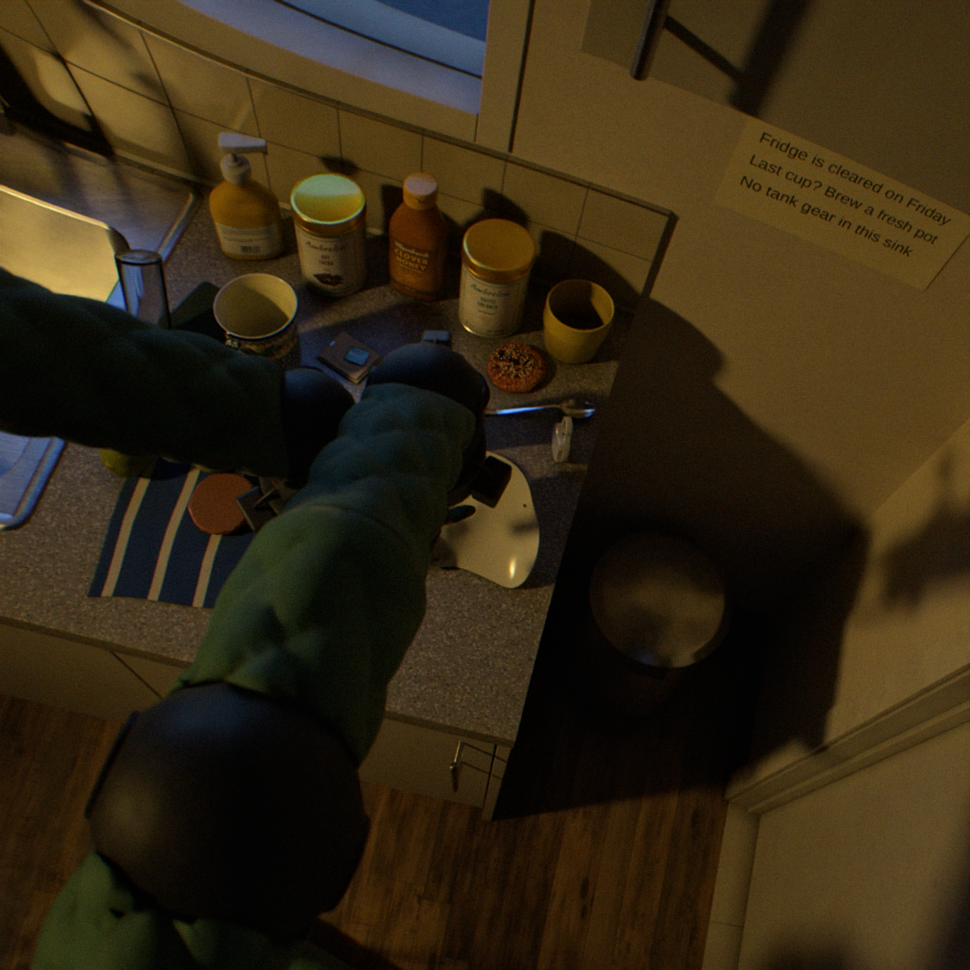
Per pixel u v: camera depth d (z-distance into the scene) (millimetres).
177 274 851
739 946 1894
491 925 1694
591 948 1765
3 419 315
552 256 999
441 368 494
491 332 985
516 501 902
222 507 814
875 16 433
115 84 771
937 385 1173
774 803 1841
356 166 863
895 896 1274
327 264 870
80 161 826
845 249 957
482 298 925
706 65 476
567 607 1901
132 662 963
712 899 1893
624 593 1505
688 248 981
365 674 319
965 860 1118
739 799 1903
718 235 957
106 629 759
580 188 892
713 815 1935
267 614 297
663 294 1062
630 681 1627
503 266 888
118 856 245
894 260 964
